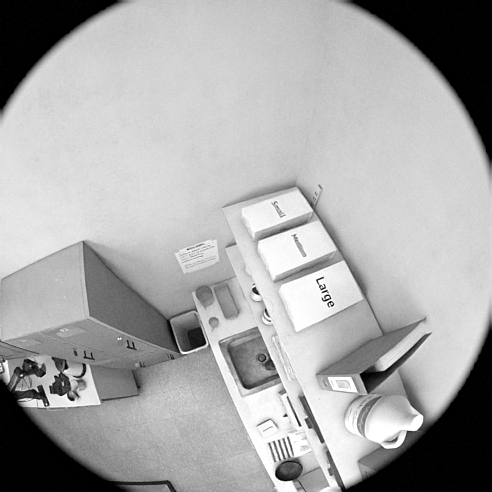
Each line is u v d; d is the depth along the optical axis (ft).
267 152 2.740
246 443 5.798
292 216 2.814
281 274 2.516
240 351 5.278
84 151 1.780
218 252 4.368
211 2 1.055
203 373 7.075
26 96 1.016
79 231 2.560
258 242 2.910
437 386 1.406
